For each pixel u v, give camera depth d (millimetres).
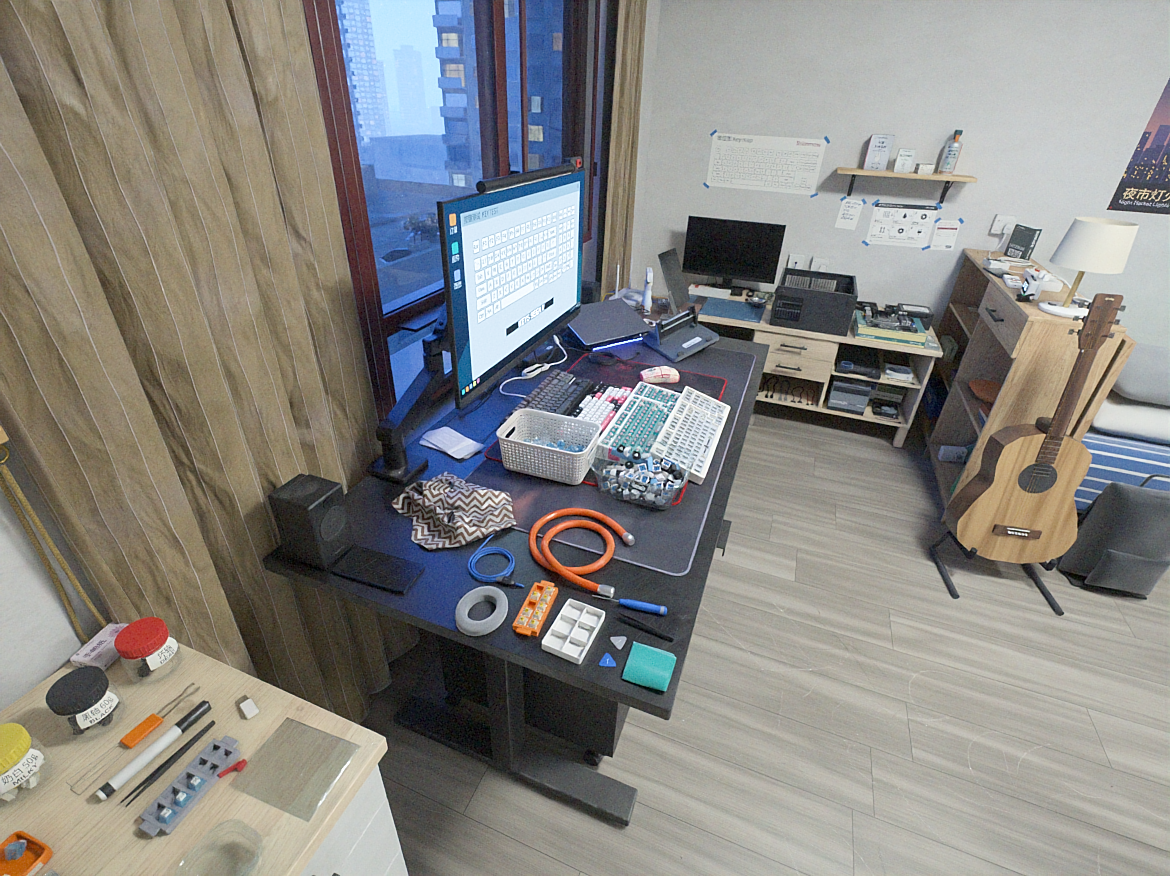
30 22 637
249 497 1016
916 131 2766
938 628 1903
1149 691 1719
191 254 857
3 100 624
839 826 1367
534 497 1252
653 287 3622
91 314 742
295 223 1035
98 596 916
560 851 1302
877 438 3000
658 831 1345
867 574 2115
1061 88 2508
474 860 1281
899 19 2599
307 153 1011
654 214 3408
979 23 2508
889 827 1368
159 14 743
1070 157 2603
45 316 705
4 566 789
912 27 2596
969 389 2552
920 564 2171
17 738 684
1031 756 1532
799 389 3157
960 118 2682
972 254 2772
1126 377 2101
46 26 646
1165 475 1904
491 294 1231
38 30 643
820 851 1319
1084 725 1615
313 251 1074
